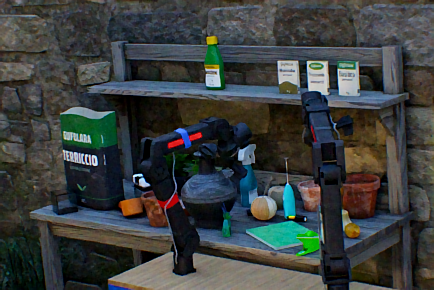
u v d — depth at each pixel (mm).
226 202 3690
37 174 4955
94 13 4509
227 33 4084
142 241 3837
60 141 4797
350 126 3339
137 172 4482
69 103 4709
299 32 3879
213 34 4126
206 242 3596
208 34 4145
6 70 4910
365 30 3714
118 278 3433
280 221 3740
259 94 3833
